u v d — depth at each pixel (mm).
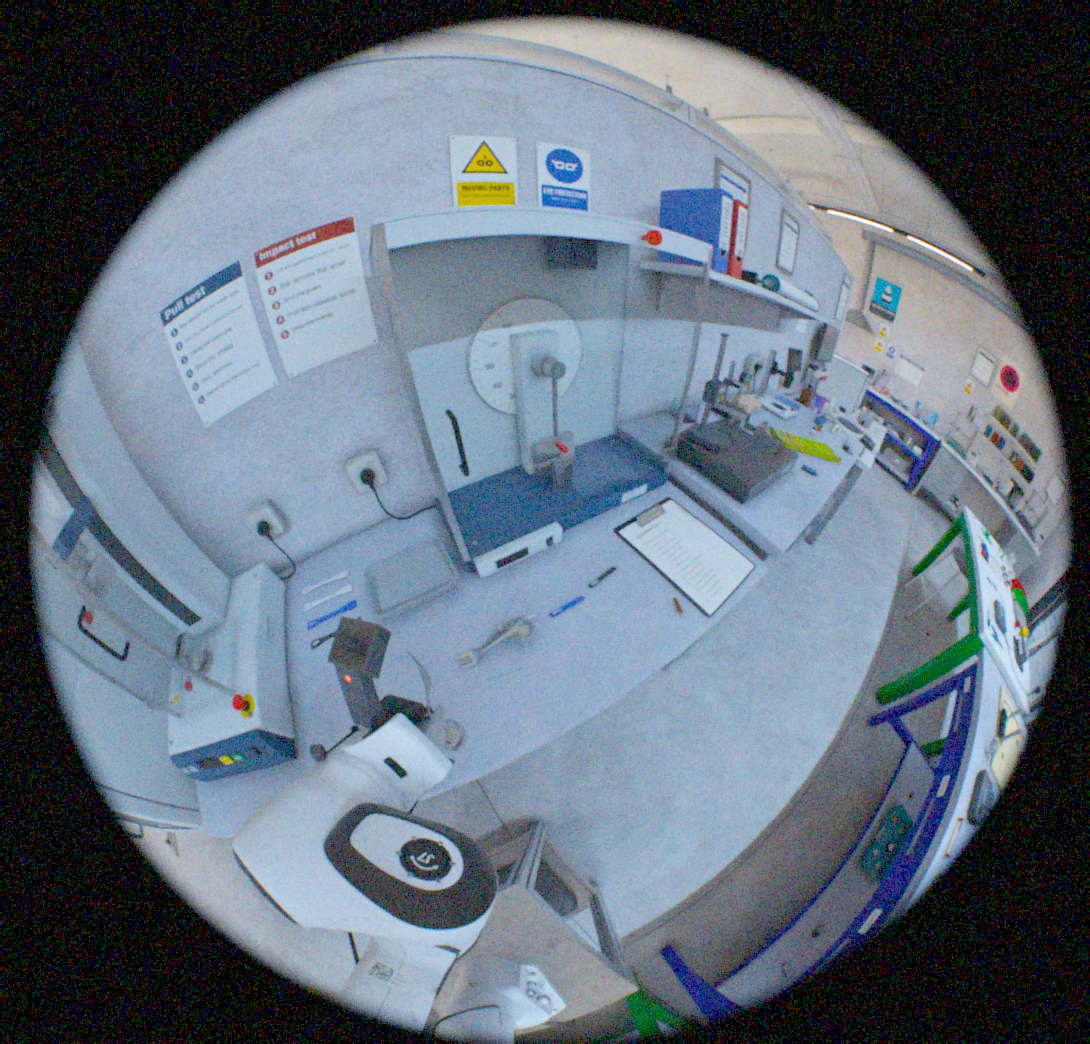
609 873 652
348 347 473
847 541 1698
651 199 489
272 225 200
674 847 698
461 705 477
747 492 706
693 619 580
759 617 1378
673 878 597
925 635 1037
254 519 523
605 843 748
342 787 136
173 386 251
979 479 1084
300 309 359
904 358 1790
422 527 779
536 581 659
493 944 192
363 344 488
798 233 697
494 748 426
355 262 359
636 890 582
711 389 705
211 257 156
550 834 785
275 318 337
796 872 447
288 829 78
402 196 301
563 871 595
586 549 717
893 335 1776
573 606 616
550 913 257
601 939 276
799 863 476
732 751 946
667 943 360
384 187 268
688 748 990
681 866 631
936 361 1340
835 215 1347
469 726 451
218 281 201
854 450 1028
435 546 721
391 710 239
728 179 453
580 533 751
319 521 684
